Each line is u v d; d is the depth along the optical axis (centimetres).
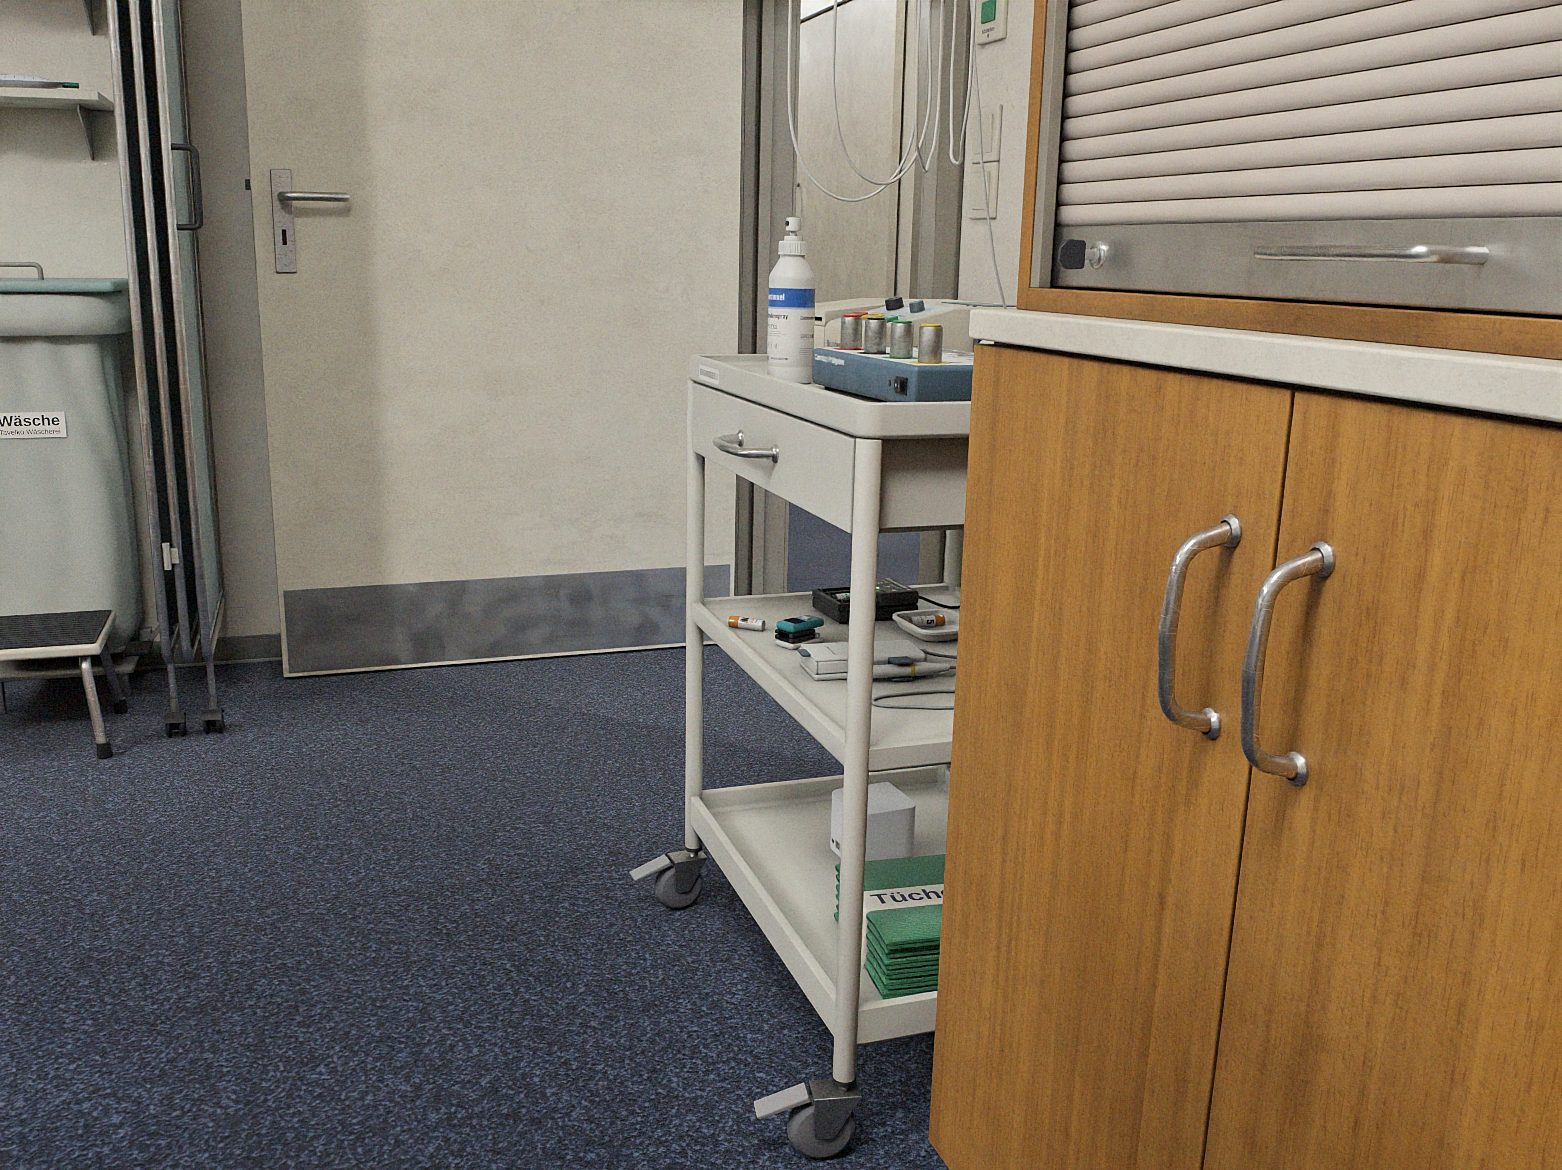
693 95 299.4
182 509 267.0
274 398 284.5
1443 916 69.1
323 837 220.1
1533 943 63.8
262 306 279.4
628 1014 170.9
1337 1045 77.1
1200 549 82.7
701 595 187.9
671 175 302.0
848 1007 139.1
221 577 301.1
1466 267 72.3
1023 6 188.2
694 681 190.5
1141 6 99.5
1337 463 74.6
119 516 273.8
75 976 175.9
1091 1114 103.8
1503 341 68.2
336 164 277.8
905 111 551.9
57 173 276.9
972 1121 124.2
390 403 292.9
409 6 275.3
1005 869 115.2
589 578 317.7
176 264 240.6
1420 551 69.2
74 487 266.1
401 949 185.4
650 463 316.3
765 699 294.4
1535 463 62.2
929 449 129.9
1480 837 66.5
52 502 265.2
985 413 113.8
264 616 312.0
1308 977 79.2
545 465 307.9
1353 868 75.2
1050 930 108.4
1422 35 74.5
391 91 278.1
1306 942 79.3
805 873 177.9
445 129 283.4
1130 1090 98.4
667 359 311.7
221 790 238.1
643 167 299.5
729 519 326.4
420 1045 162.9
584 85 291.0
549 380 303.6
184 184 265.2
